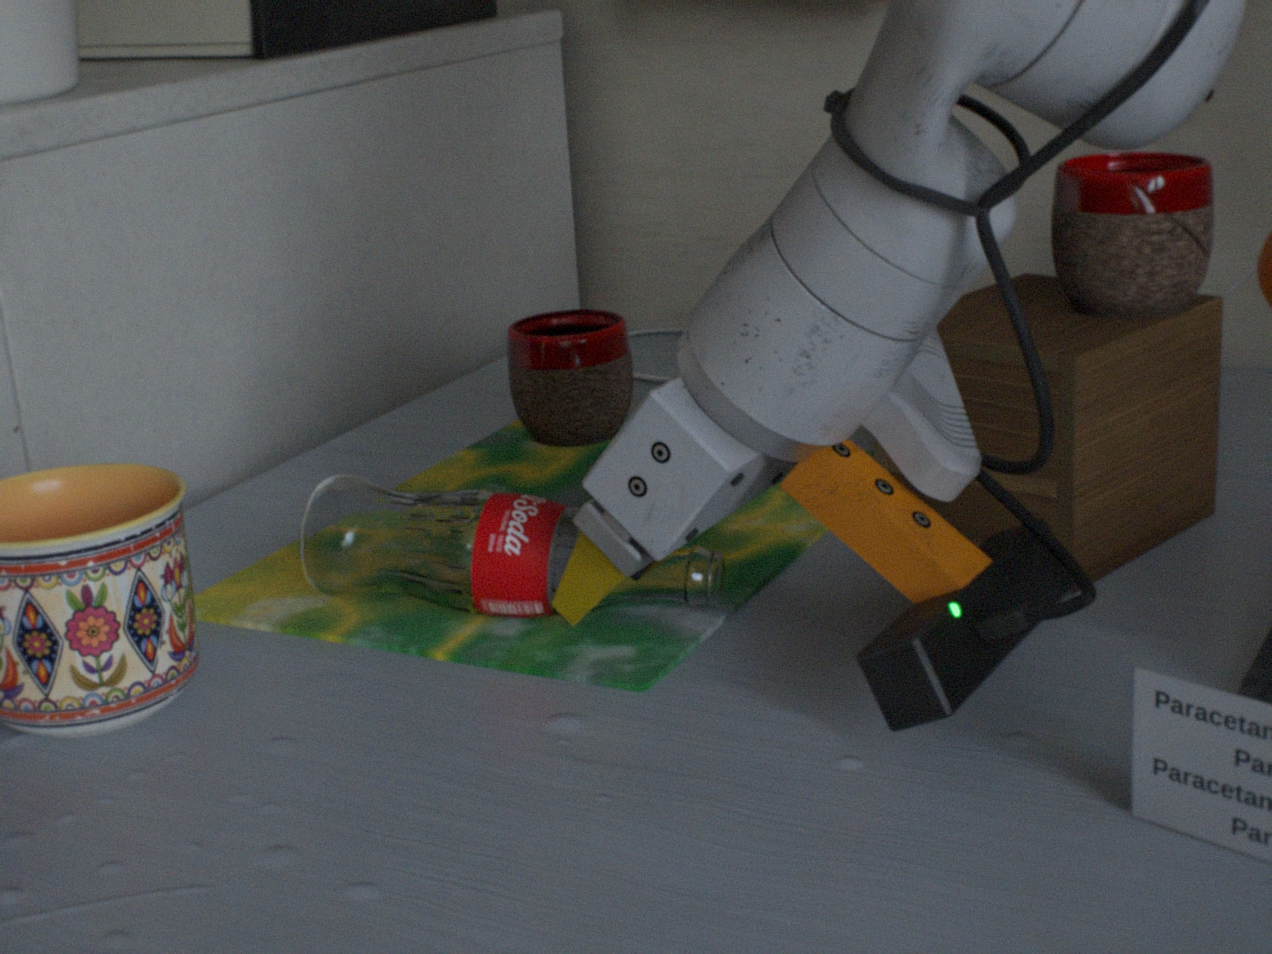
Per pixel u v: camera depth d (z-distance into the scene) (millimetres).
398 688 716
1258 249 1165
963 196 596
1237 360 1193
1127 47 554
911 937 530
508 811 616
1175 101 567
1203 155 1163
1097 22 548
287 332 1084
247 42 1074
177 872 591
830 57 1257
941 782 617
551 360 967
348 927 554
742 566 808
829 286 617
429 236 1205
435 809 621
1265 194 1153
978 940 526
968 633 636
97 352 948
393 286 1174
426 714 692
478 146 1247
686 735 662
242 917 563
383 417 1082
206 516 929
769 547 828
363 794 634
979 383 767
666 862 578
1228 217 1168
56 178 912
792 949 528
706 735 661
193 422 1018
